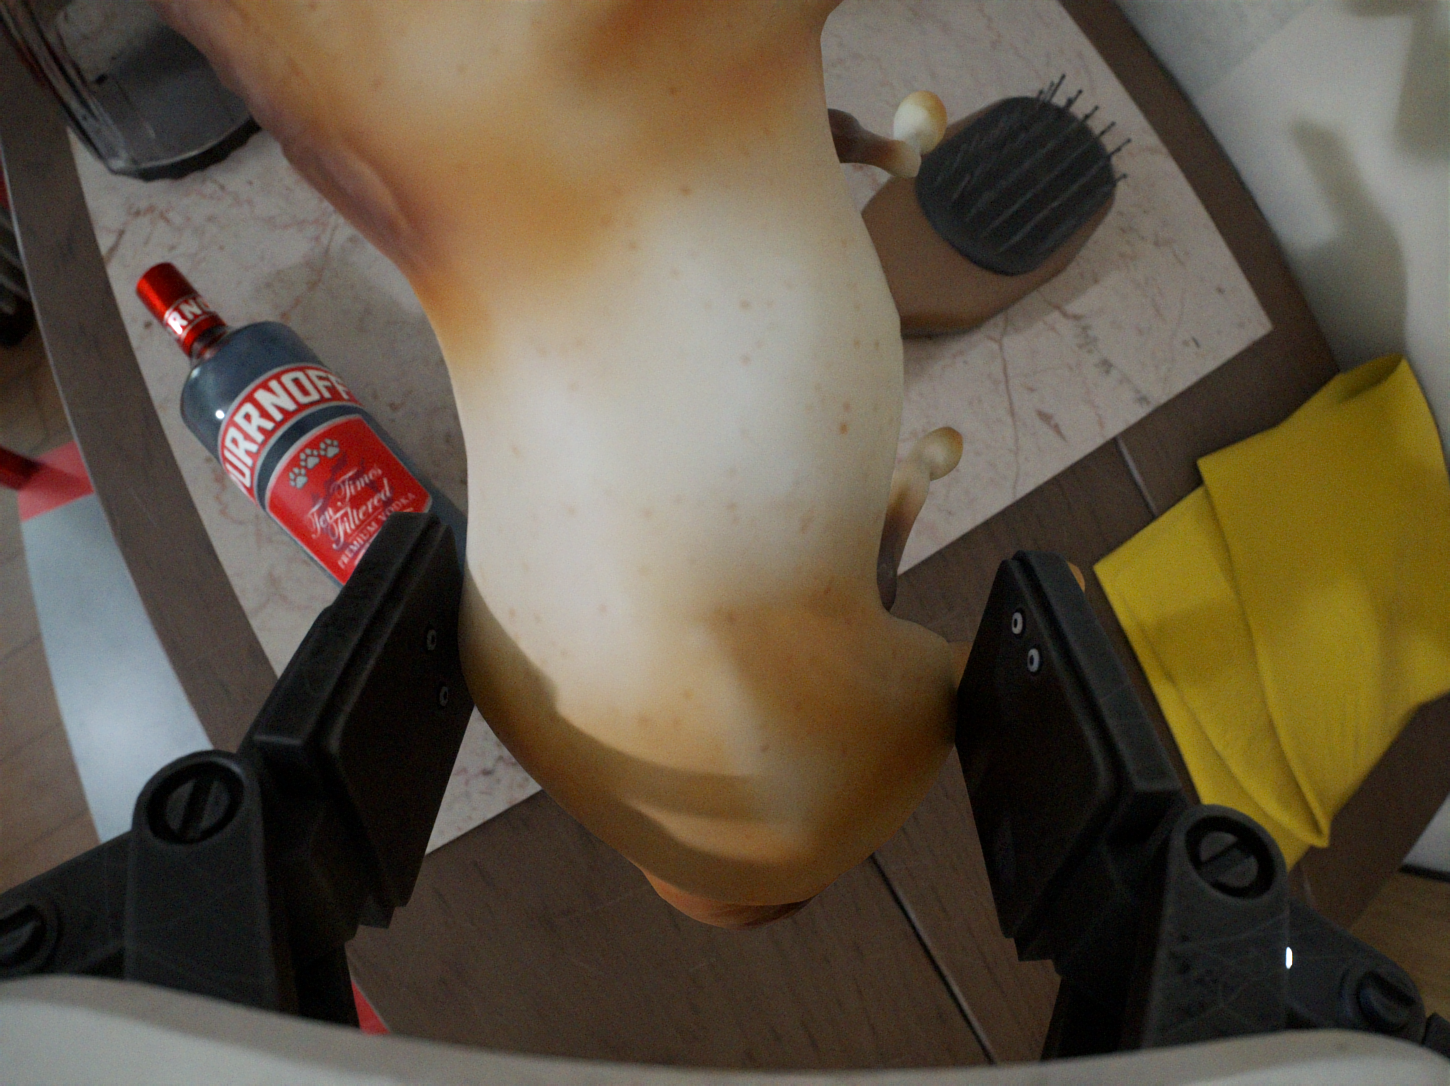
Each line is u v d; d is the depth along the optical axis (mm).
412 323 223
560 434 68
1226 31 271
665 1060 217
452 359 72
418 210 61
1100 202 249
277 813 64
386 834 75
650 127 61
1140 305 273
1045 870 73
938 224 236
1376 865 278
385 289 222
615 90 59
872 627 90
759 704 72
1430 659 277
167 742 832
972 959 238
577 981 215
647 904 221
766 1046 223
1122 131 284
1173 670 256
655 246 63
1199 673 258
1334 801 264
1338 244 284
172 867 52
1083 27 292
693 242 64
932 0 273
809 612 80
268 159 218
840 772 83
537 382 67
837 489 74
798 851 83
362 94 55
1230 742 257
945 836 240
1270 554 268
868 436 76
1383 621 265
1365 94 231
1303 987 52
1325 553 274
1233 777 260
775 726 74
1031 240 240
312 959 67
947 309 236
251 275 214
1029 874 77
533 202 61
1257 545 267
